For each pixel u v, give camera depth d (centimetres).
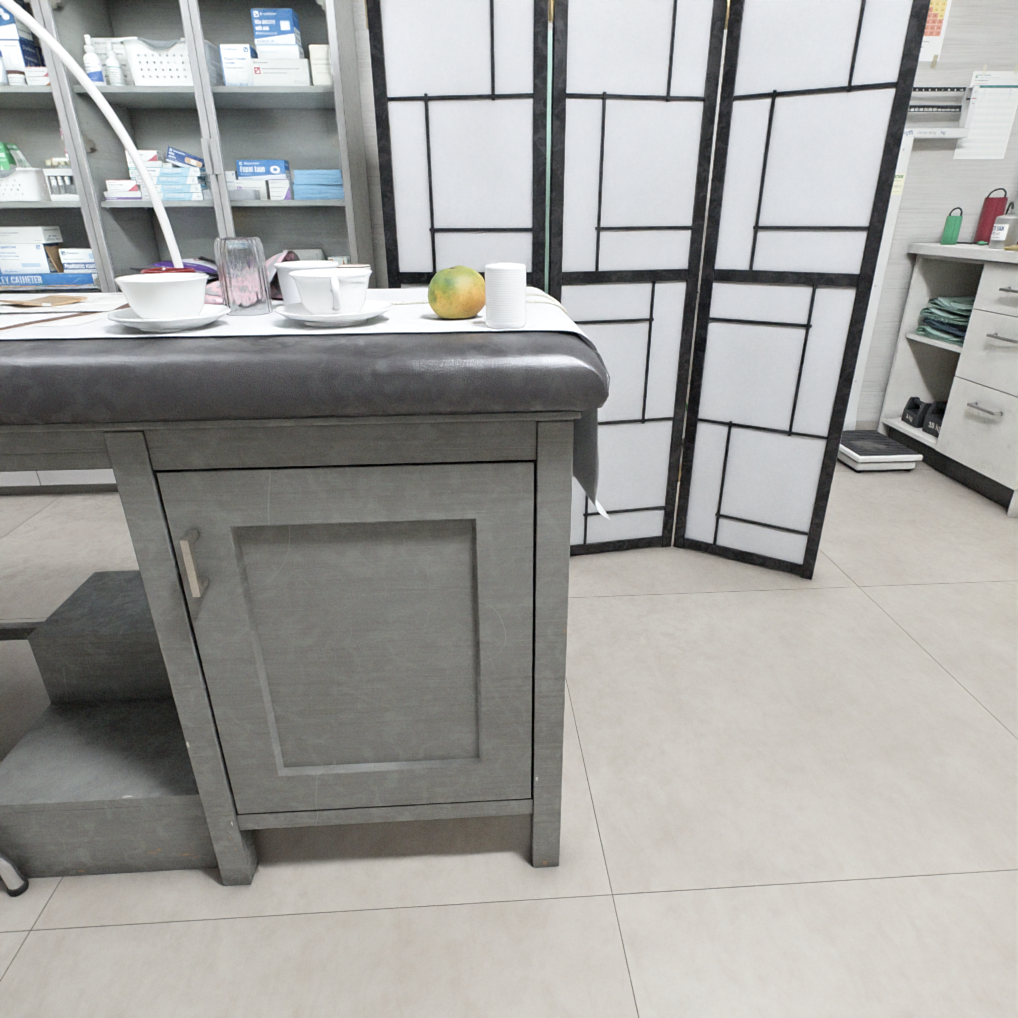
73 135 209.7
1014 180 273.3
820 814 121.5
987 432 243.0
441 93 161.8
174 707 124.2
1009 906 105.3
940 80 257.0
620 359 189.6
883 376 304.1
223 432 78.8
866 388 305.9
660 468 206.4
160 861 111.0
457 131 164.7
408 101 163.2
